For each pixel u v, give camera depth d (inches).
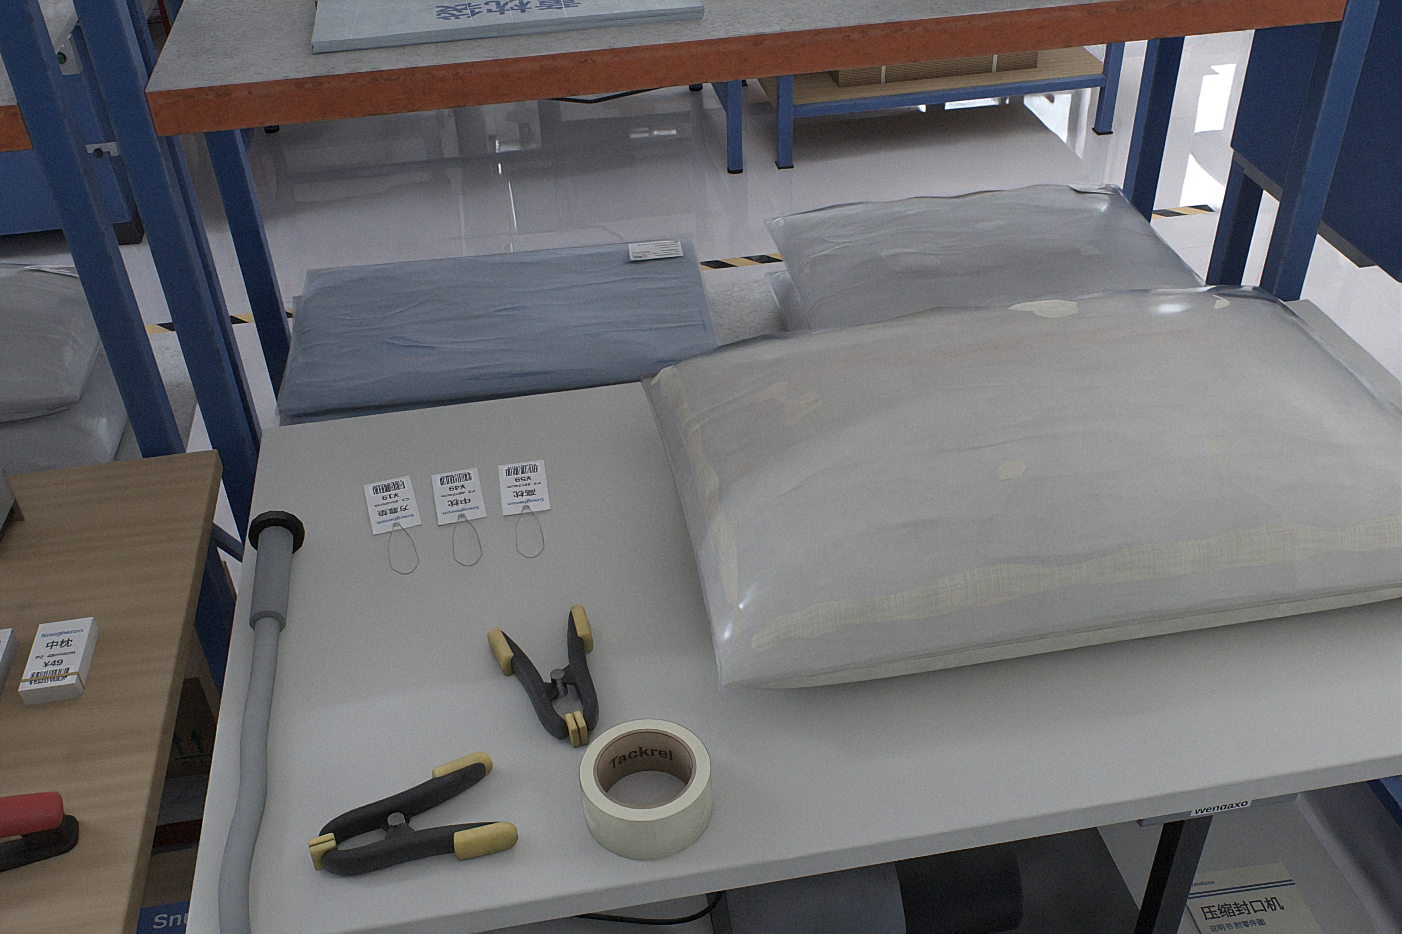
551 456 58.01
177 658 50.06
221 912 38.92
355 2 58.23
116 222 142.95
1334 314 125.43
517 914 40.20
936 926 59.72
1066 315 52.45
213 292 74.64
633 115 170.42
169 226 55.50
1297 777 43.01
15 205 140.01
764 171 155.43
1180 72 175.68
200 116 53.15
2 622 51.82
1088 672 46.60
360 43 54.81
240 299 135.17
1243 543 44.86
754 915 56.94
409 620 49.95
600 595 50.69
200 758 78.21
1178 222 141.51
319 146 165.93
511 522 54.44
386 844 40.61
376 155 163.08
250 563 52.93
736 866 40.70
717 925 66.03
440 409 61.26
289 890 40.50
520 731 45.32
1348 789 81.09
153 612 51.98
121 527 56.34
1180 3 57.51
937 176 152.70
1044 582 44.14
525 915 40.30
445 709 46.26
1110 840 70.21
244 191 71.54
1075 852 68.74
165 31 197.41
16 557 54.98
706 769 41.29
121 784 45.09
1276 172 73.40
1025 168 153.60
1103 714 45.02
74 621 50.56
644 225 145.33
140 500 57.81
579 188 153.48
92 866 42.43
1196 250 136.42
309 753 44.87
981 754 43.82
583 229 145.07
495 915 40.05
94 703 48.16
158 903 69.13
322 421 60.83
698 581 51.14
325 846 40.54
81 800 44.59
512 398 61.79
